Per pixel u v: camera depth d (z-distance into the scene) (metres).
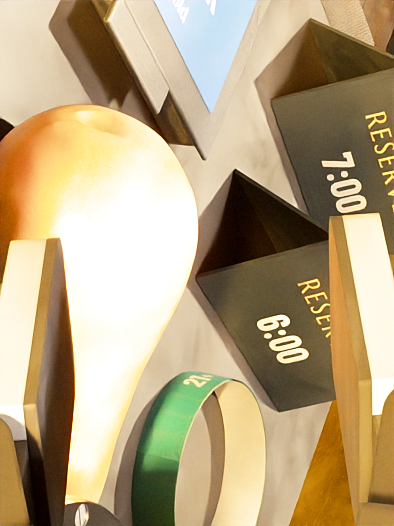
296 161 0.593
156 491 0.507
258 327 0.558
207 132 0.504
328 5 2.548
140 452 0.512
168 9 0.476
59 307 0.189
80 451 0.424
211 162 0.540
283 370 0.579
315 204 0.607
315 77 0.606
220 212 0.549
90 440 0.423
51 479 0.172
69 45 0.460
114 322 0.397
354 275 0.178
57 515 0.175
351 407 0.172
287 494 0.616
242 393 0.547
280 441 0.607
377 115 0.572
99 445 0.427
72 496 0.350
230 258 0.558
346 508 2.450
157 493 0.507
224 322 0.557
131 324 0.401
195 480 0.550
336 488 2.480
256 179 0.571
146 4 0.465
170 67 0.480
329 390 0.588
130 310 0.398
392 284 0.176
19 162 0.396
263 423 0.554
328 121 0.577
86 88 0.470
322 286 0.536
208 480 0.559
